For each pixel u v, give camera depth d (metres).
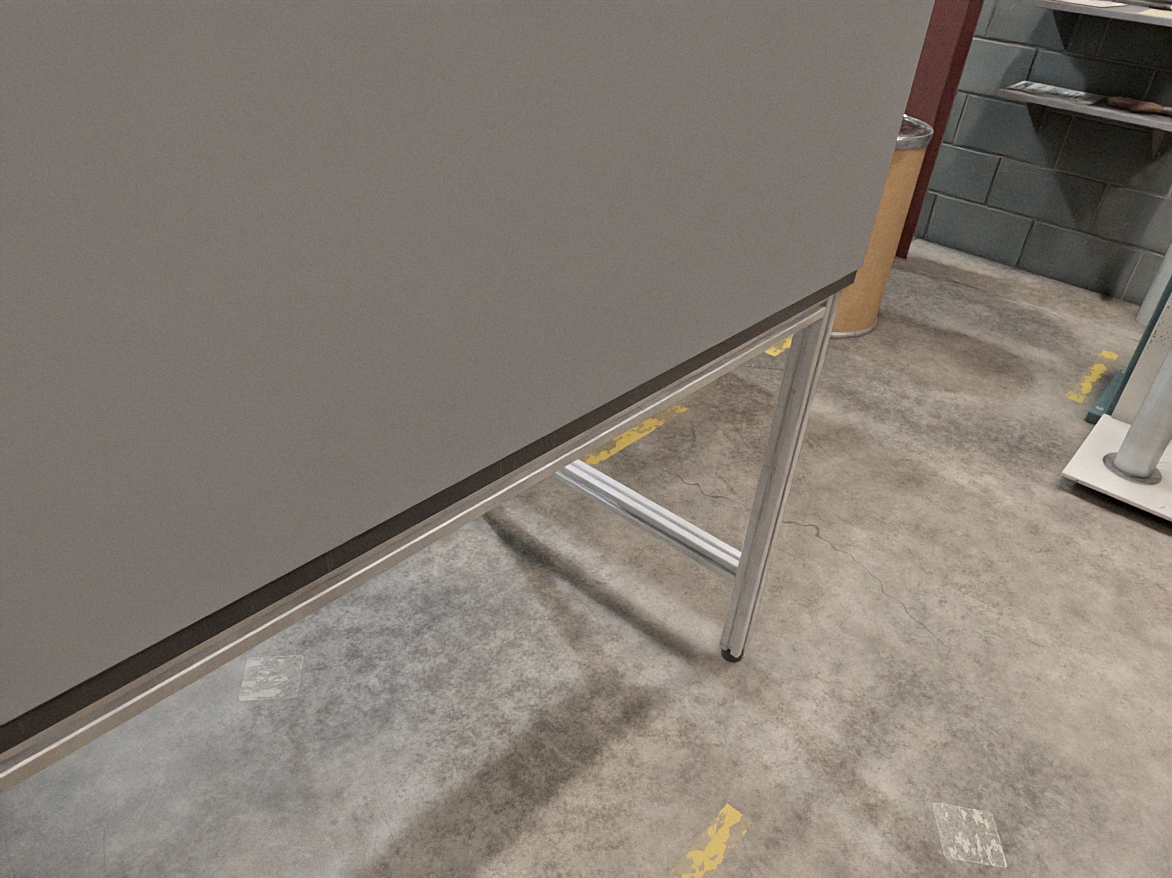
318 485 0.595
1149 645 1.762
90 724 0.554
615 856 1.285
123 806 1.285
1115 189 3.266
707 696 1.554
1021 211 3.507
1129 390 2.405
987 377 2.723
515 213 0.632
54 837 1.237
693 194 0.805
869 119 1.031
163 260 0.446
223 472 0.530
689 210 0.811
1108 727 1.572
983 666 1.673
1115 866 1.340
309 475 0.585
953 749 1.501
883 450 2.306
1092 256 3.400
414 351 0.612
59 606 0.483
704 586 1.797
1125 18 2.751
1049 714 1.586
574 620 1.684
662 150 0.739
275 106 0.458
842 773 1.441
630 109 0.683
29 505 0.446
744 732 1.494
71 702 0.523
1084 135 3.268
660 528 1.616
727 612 1.580
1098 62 3.155
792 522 2.007
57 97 0.380
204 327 0.480
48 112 0.379
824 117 0.941
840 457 2.259
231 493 0.542
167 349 0.469
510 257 0.648
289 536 0.594
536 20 0.571
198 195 0.446
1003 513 2.109
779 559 1.891
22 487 0.440
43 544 0.461
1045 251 3.504
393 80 0.507
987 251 3.650
